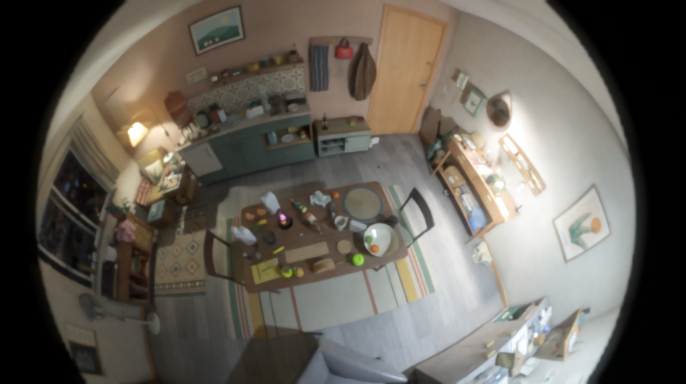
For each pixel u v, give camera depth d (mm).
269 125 1877
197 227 2109
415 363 1453
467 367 894
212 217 2193
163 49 759
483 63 1202
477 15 731
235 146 1968
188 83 1318
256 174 2534
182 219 2154
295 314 1711
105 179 1017
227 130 1727
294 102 1840
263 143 2092
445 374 969
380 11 1141
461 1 555
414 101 2447
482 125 1684
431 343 1551
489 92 1356
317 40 1419
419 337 1595
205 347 1418
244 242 1239
